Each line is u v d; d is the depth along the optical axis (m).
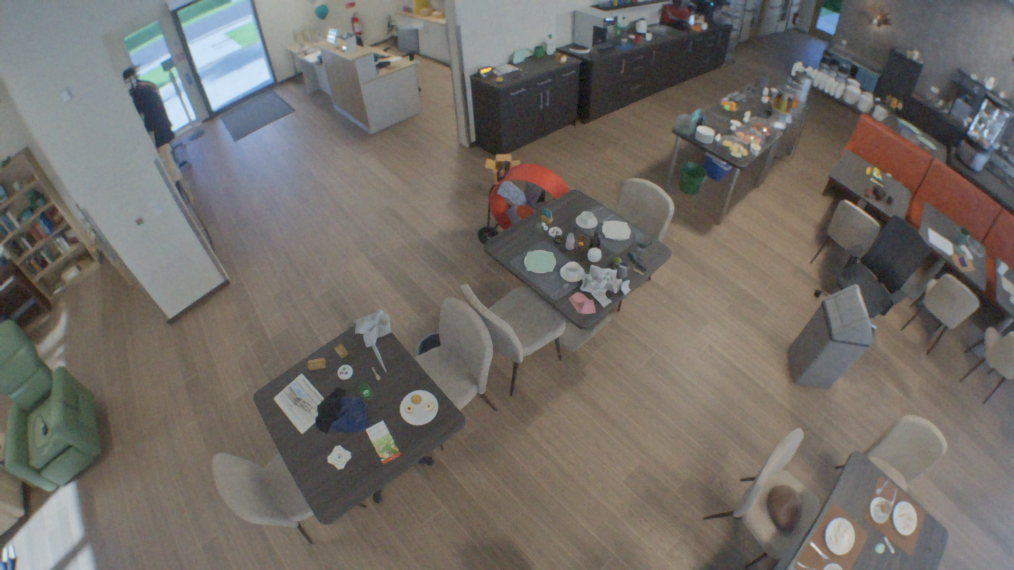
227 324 3.471
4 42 1.283
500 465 2.703
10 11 1.211
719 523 2.347
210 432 2.804
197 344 3.332
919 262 2.480
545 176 3.390
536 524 2.447
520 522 2.458
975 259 2.719
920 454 1.802
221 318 3.516
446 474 2.669
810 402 2.817
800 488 2.005
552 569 2.260
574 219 3.019
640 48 4.945
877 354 3.017
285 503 2.077
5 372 2.031
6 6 1.173
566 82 4.690
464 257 3.872
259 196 4.672
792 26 9.630
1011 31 3.145
